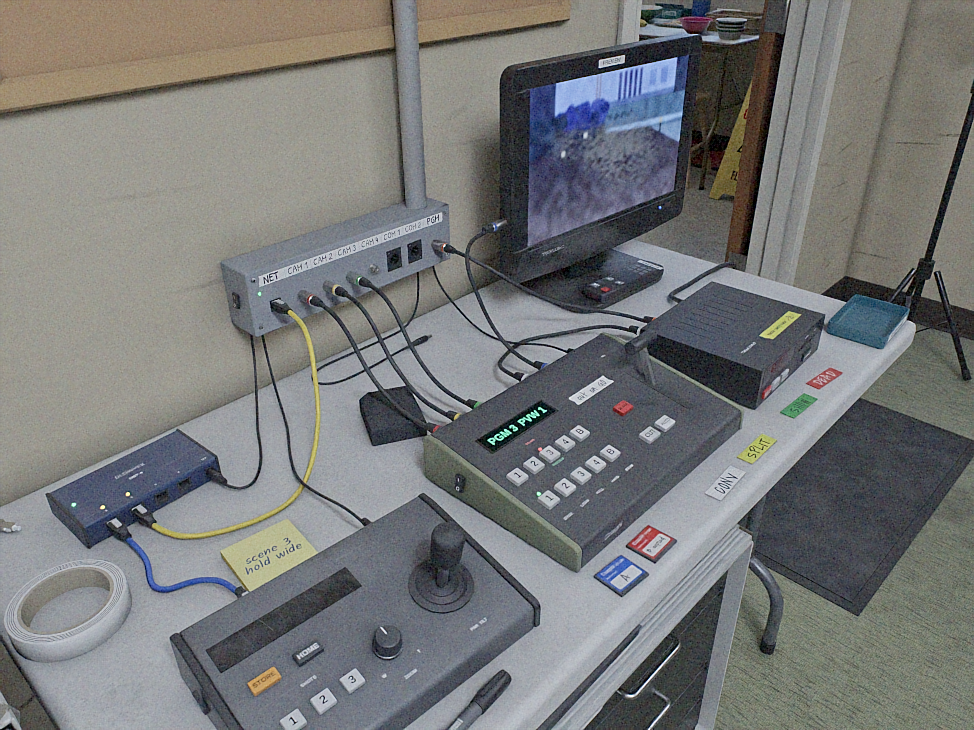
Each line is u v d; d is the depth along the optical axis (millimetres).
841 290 2938
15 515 863
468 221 1305
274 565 780
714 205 3919
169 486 866
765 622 1648
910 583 1737
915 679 1523
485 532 830
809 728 1435
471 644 666
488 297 1328
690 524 837
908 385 2445
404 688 629
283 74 967
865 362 1126
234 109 936
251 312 983
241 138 956
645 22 4171
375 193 1139
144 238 910
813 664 1556
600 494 825
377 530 754
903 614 1662
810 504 1960
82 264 868
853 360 1131
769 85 2302
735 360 1014
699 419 944
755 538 1496
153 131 875
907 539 1853
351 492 890
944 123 2511
